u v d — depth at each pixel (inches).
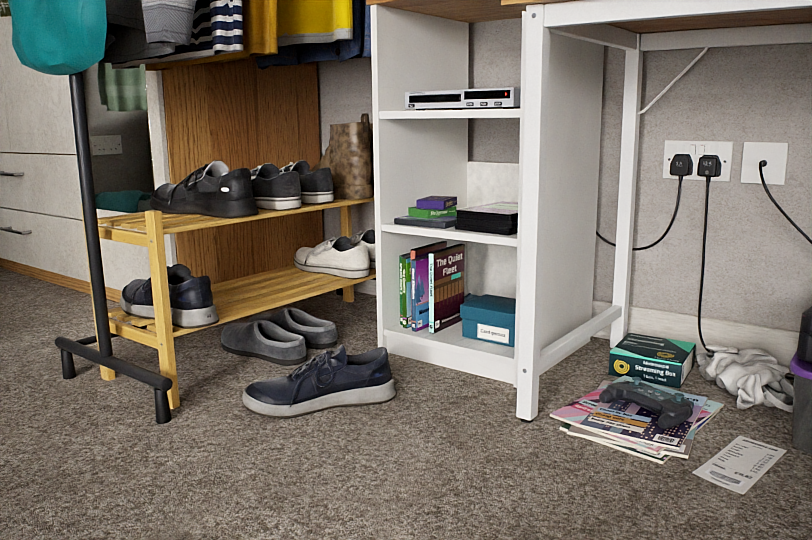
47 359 61.45
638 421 46.16
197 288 50.64
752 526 35.04
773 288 56.28
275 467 42.03
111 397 52.85
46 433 46.59
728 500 37.57
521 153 50.15
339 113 82.09
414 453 43.71
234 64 72.06
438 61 63.67
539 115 42.83
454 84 66.30
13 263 98.41
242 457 43.31
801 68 51.99
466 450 44.02
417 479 40.51
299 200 57.78
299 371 50.53
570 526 35.53
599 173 63.75
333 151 65.00
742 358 53.67
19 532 35.03
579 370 57.77
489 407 50.59
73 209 80.00
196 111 69.04
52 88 77.97
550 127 52.54
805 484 38.95
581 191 59.02
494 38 67.71
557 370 57.84
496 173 68.13
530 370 46.74
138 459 43.02
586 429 45.87
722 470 40.81
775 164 53.96
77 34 42.62
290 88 78.91
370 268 71.11
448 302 61.93
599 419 46.59
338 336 67.62
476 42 69.03
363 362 53.30
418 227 57.81
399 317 63.84
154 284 48.92
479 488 39.42
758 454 42.68
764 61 53.49
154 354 62.72
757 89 54.21
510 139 68.77
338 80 81.21
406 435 46.23
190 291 50.53
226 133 72.43
